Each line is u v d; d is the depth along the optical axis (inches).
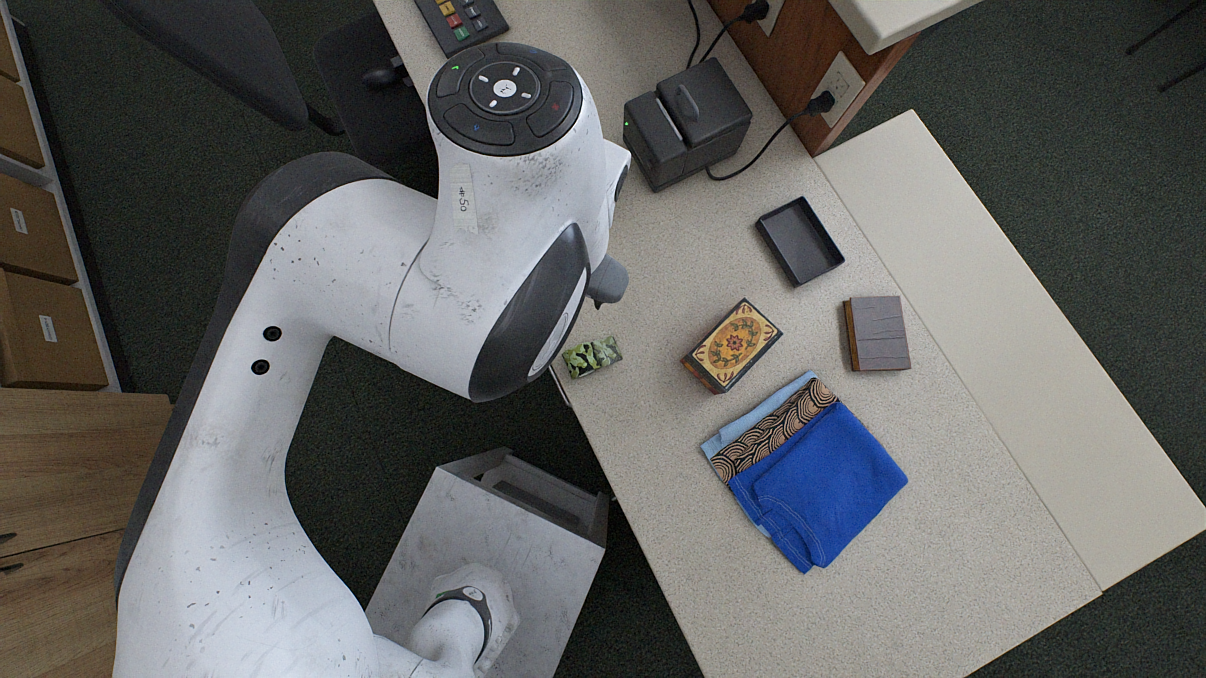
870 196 35.73
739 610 30.37
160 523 8.43
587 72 38.43
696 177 36.38
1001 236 34.86
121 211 69.43
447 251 8.37
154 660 7.58
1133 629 55.61
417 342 8.80
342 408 62.95
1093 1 72.48
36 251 58.96
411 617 35.54
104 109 72.91
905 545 30.89
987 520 31.07
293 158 70.46
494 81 8.09
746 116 31.69
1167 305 63.02
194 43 33.70
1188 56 70.24
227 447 9.07
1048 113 68.96
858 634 29.93
